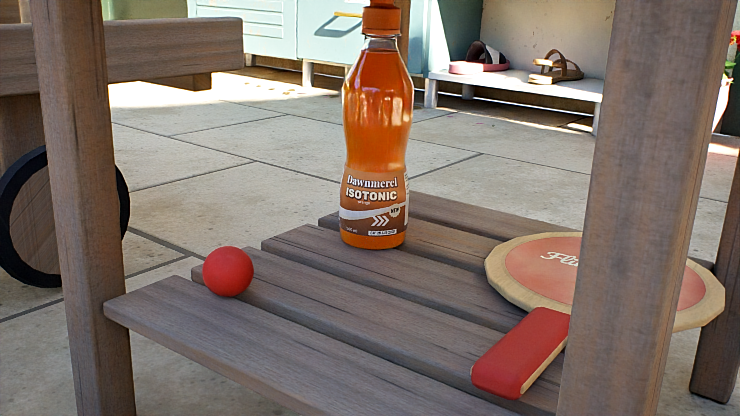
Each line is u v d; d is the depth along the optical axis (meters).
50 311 0.796
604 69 2.005
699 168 0.269
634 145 0.262
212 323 0.512
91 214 0.517
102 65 0.498
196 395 0.650
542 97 2.154
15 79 0.764
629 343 0.282
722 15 0.241
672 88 0.249
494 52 2.088
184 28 0.926
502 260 0.615
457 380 0.461
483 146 1.646
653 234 0.265
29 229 0.792
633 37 0.252
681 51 0.244
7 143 0.806
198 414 0.623
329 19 2.190
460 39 2.135
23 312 0.796
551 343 0.463
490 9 2.180
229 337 0.493
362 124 0.618
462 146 1.638
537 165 1.494
